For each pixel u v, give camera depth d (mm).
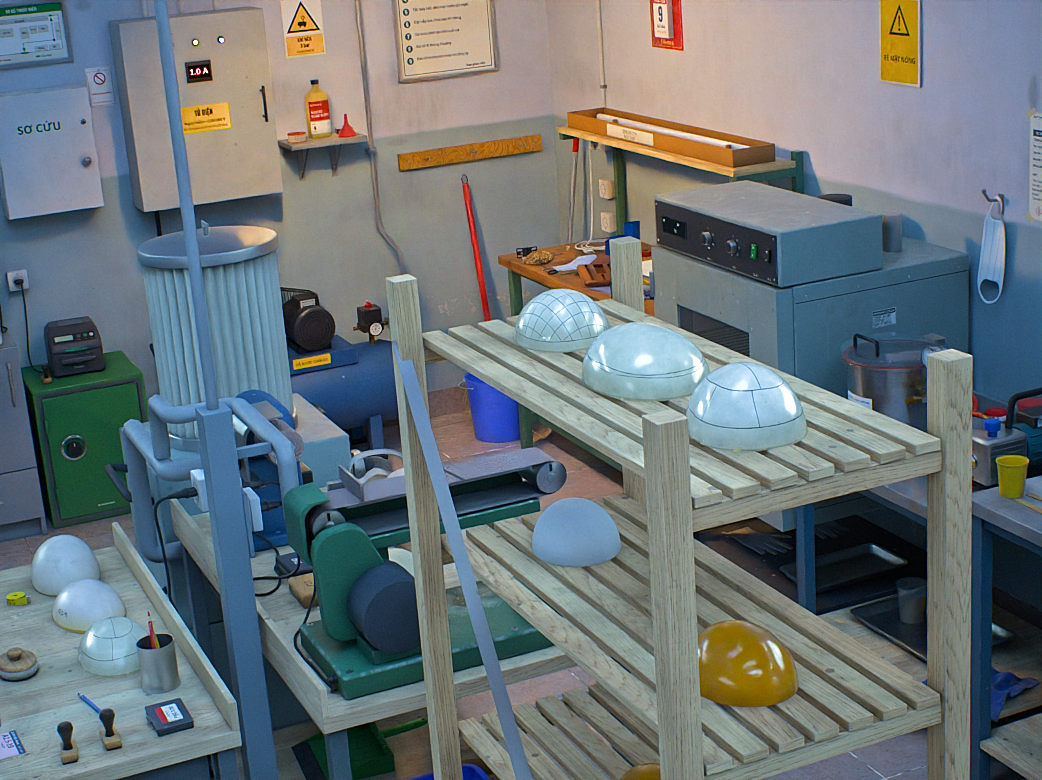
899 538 5517
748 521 5748
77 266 6767
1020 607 5091
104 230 6776
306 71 6957
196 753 3237
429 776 4037
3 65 6455
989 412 4711
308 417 4710
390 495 3400
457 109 7266
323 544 3318
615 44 6797
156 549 4337
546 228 7573
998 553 5144
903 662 4672
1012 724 4307
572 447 7050
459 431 7354
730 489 2014
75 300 6796
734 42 5979
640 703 2257
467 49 7210
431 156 7247
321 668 3423
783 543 5531
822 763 4505
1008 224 4824
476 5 7179
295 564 3890
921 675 4592
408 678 3341
